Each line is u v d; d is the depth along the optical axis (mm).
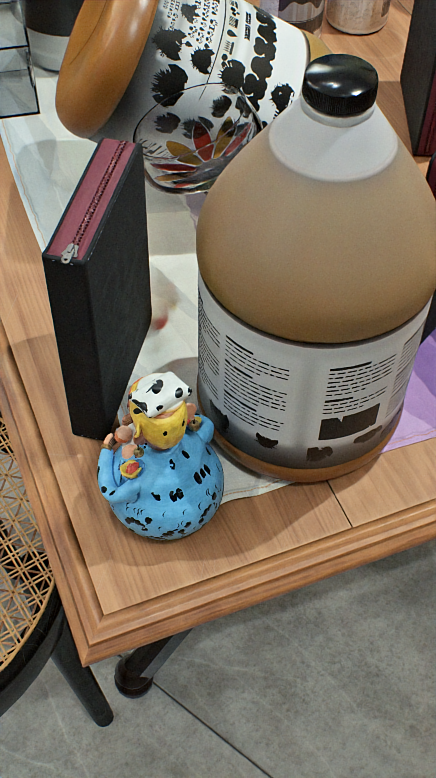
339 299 535
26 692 1364
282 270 534
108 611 631
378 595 1462
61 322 614
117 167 625
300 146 514
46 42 957
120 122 737
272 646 1410
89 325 609
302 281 533
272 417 623
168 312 783
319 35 1025
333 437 635
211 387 653
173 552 658
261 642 1414
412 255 543
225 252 553
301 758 1314
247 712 1351
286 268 532
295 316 543
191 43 715
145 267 722
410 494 688
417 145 900
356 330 549
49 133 929
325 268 528
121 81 708
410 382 749
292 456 652
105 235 598
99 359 640
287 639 1417
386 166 521
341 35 1038
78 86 724
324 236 522
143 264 714
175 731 1334
